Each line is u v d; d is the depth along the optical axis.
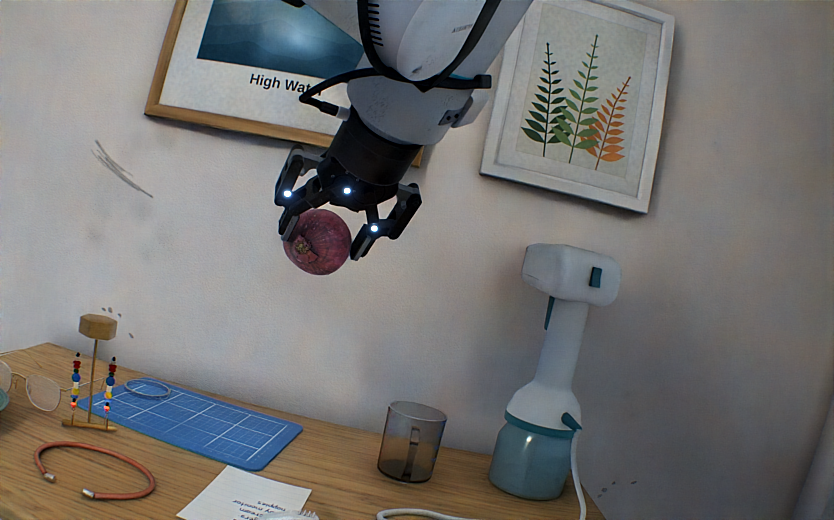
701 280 0.811
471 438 0.821
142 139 0.807
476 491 0.657
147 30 0.801
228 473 0.556
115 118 0.806
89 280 0.815
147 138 0.807
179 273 0.814
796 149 0.802
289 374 0.819
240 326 0.817
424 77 0.397
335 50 0.787
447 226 0.810
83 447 0.508
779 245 0.808
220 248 0.813
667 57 0.779
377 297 0.814
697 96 0.801
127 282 0.815
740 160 0.804
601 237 0.810
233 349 0.818
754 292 0.811
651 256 0.810
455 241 0.811
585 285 0.659
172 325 0.817
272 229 0.811
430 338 0.816
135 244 0.813
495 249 0.811
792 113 0.800
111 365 0.563
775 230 0.808
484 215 0.809
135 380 0.732
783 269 0.810
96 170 0.809
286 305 0.815
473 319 0.815
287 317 0.816
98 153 0.808
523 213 0.809
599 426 0.820
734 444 0.820
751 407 0.818
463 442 0.821
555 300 0.691
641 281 0.812
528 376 0.817
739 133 0.802
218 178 0.809
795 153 0.803
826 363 0.815
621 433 0.820
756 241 0.808
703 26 0.796
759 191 0.806
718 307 0.812
